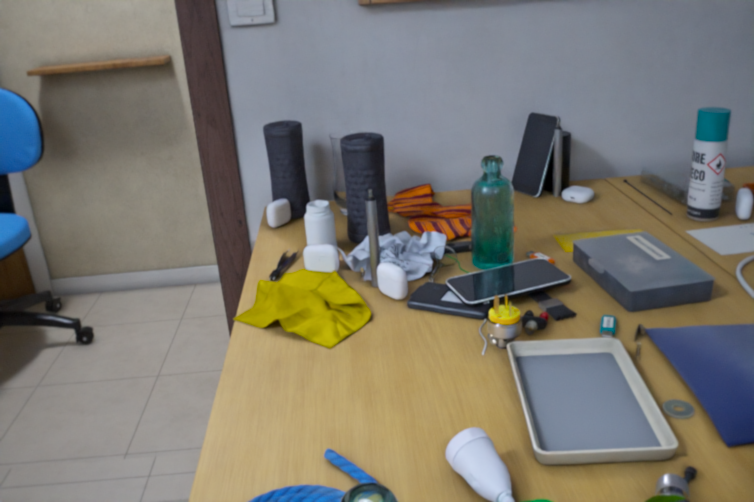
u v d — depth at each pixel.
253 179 1.390
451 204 1.315
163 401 2.089
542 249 1.083
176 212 2.781
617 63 1.353
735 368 0.688
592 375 0.743
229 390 0.769
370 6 1.280
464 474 0.590
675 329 0.799
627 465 0.612
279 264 1.081
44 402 2.122
